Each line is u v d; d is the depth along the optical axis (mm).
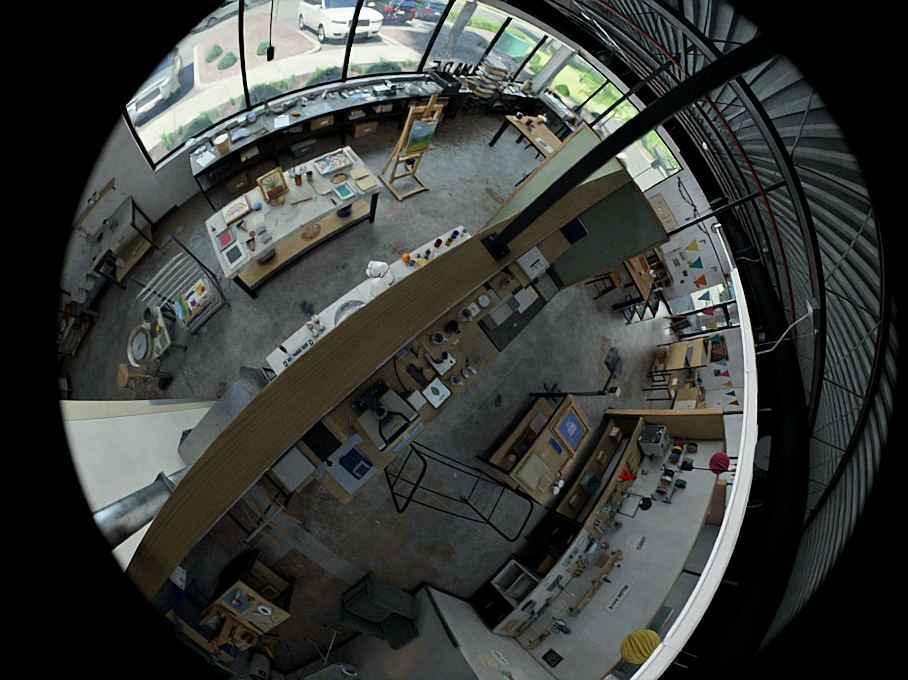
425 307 645
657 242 2000
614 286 4362
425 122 2206
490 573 2827
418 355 2234
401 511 1496
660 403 5832
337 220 2600
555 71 4013
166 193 1106
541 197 538
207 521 254
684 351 5039
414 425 1972
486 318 2514
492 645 1482
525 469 2433
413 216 3314
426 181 3522
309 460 1213
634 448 3443
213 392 1747
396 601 1776
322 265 2632
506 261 799
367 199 3020
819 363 395
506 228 684
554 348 4083
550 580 2279
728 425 5379
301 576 1674
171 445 710
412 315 626
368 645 1389
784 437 545
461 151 4011
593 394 3077
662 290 6830
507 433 3146
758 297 1303
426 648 1276
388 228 3110
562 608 2037
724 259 4545
